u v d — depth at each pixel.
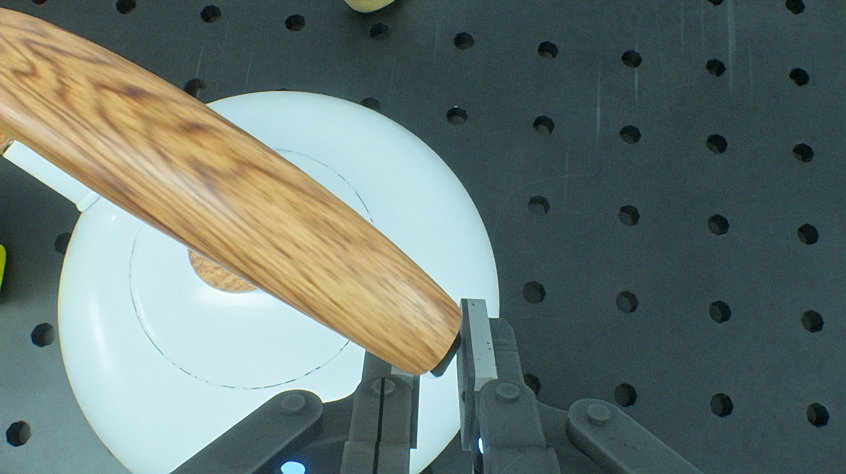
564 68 0.400
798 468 0.344
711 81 0.401
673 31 0.410
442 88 0.394
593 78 0.399
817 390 0.355
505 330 0.174
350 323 0.134
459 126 0.388
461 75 0.397
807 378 0.357
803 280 0.371
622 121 0.392
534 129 0.389
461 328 0.175
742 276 0.370
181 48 0.395
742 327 0.363
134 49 0.394
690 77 0.402
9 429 0.338
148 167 0.123
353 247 0.132
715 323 0.363
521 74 0.398
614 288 0.366
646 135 0.391
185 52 0.394
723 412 0.359
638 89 0.398
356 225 0.134
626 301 0.376
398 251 0.140
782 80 0.403
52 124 0.126
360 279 0.133
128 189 0.125
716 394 0.361
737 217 0.379
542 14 0.409
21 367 0.344
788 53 0.408
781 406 0.352
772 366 0.358
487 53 0.401
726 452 0.345
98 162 0.125
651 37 0.408
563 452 0.136
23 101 0.128
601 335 0.359
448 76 0.396
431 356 0.145
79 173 0.129
